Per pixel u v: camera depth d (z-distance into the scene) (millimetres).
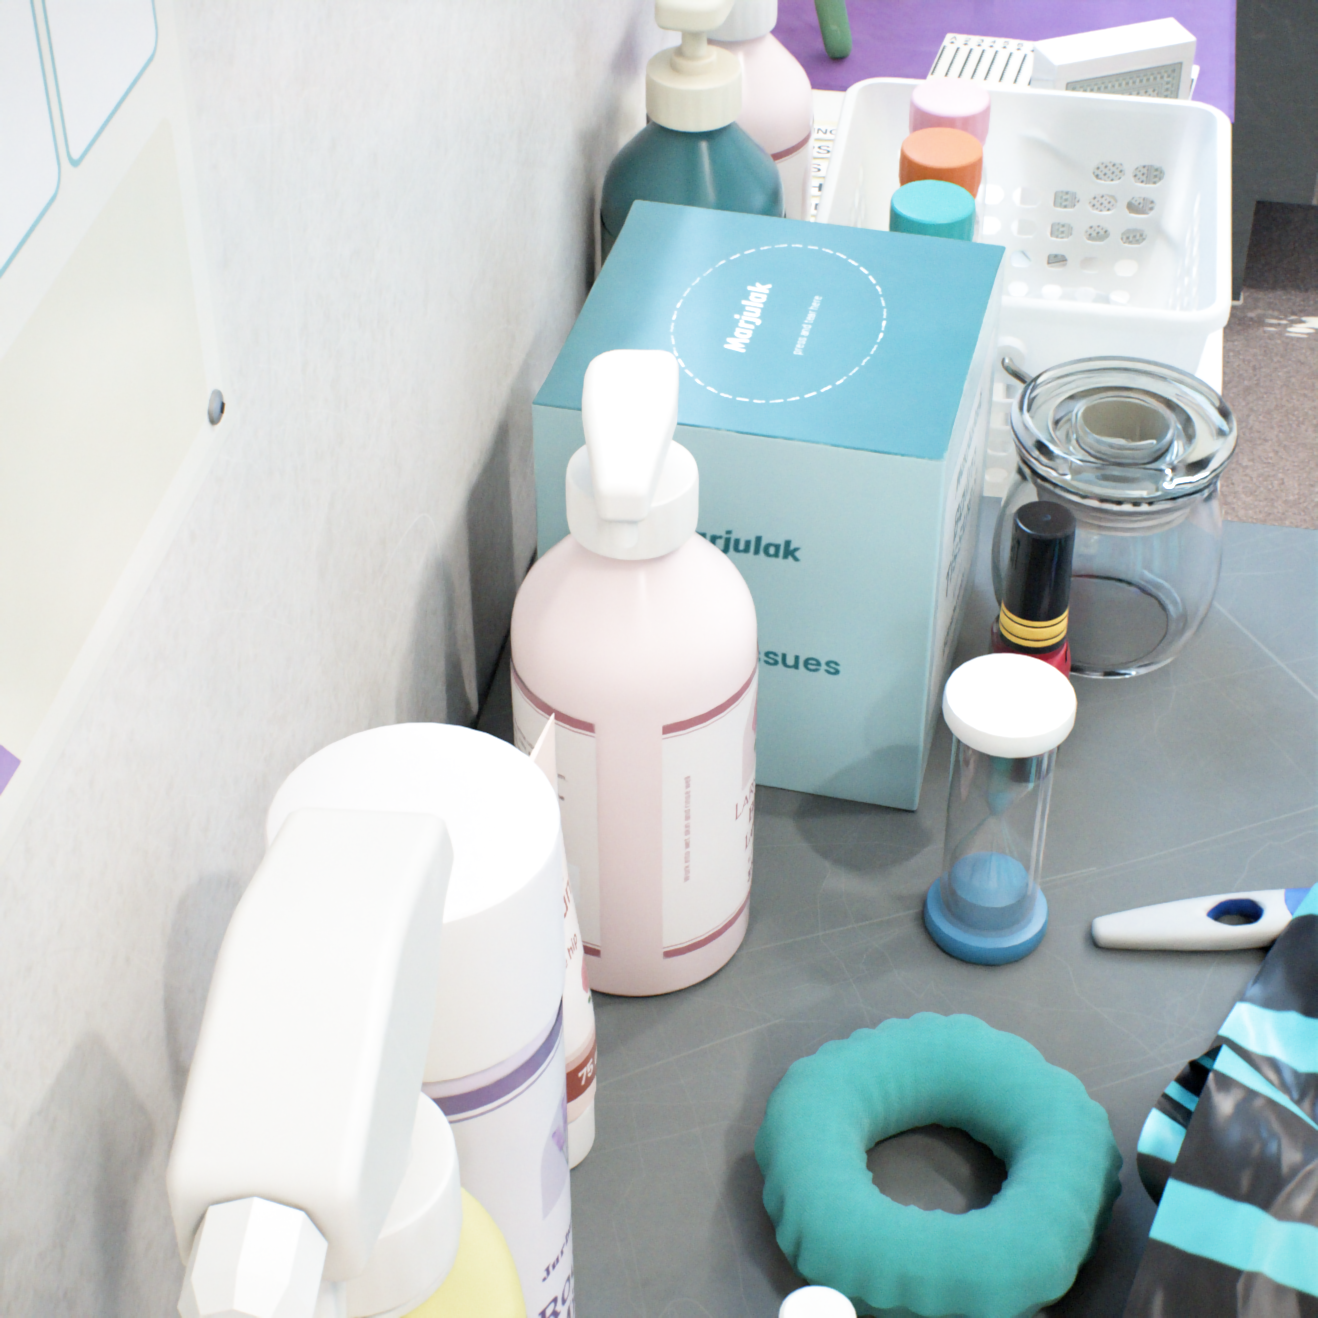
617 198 864
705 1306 624
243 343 527
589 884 674
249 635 553
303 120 550
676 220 769
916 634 713
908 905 727
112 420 445
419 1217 381
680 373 707
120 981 495
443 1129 392
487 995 474
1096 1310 623
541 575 644
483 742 493
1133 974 706
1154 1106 617
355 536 631
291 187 547
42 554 420
